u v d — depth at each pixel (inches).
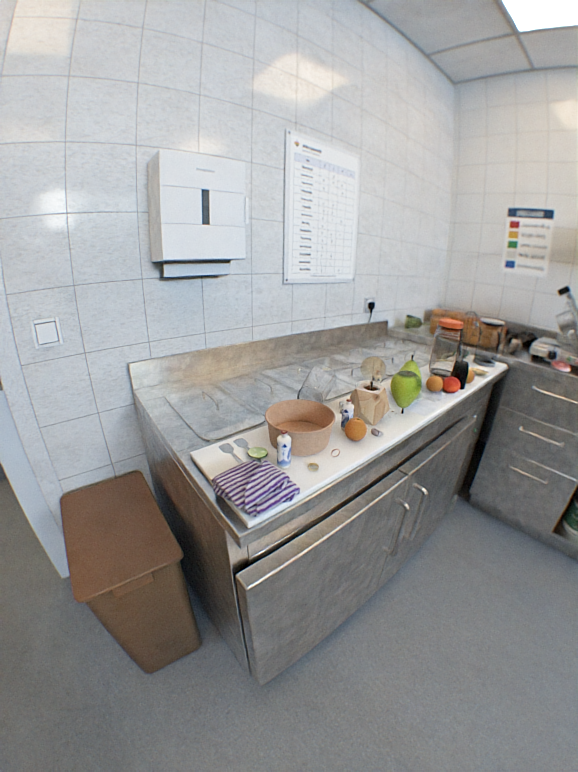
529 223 58.84
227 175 31.39
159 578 26.69
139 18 21.59
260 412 31.16
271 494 18.58
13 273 25.01
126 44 22.45
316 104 39.95
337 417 29.67
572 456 42.40
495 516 58.19
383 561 35.61
